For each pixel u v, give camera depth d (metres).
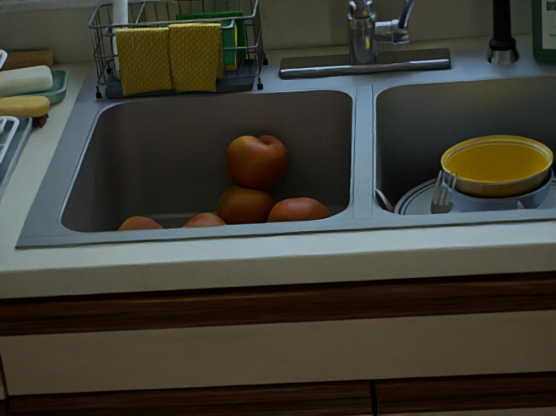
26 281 1.875
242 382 1.948
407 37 2.280
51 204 2.010
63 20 2.418
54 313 1.911
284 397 1.949
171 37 2.210
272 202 2.248
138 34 2.217
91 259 1.877
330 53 2.390
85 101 2.300
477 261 1.829
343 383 1.943
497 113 2.266
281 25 2.402
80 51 2.440
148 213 2.371
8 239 1.942
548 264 1.826
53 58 2.448
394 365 1.924
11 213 2.005
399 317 1.892
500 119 2.270
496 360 1.913
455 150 2.190
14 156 2.106
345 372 1.933
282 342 1.918
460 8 2.374
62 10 2.411
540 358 1.908
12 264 1.884
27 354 1.946
